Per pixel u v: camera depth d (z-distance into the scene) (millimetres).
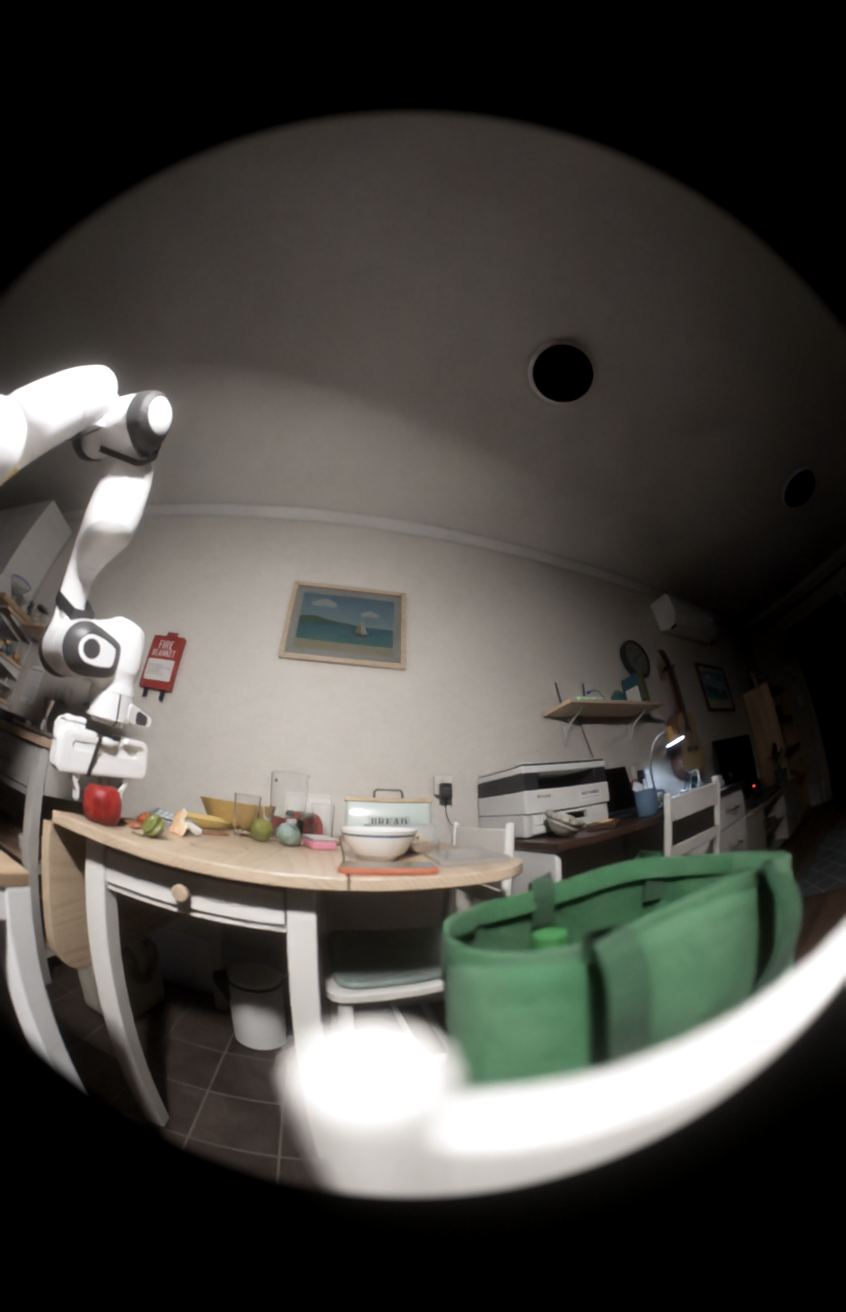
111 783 894
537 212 334
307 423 1251
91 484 1235
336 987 409
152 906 487
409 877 380
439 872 412
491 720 1425
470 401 1172
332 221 412
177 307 581
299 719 1238
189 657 1230
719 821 675
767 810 1260
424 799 958
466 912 233
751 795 1545
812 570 1628
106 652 366
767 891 88
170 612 1296
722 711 1908
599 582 2133
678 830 934
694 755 1501
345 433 1319
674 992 76
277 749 1162
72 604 370
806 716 1724
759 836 959
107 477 338
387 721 1319
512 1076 71
